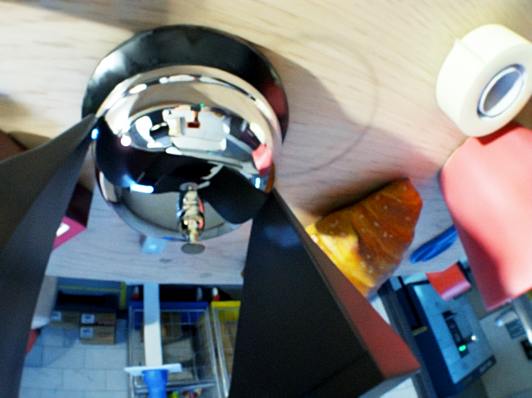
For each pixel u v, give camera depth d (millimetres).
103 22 73
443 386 3248
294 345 76
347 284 80
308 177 156
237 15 83
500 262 123
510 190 123
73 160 61
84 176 119
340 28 92
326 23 90
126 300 2404
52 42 72
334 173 158
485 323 4225
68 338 2144
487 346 3947
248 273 104
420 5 88
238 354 95
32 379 1754
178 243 180
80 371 2016
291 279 85
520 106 115
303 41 94
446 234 273
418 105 129
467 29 98
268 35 90
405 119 136
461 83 104
